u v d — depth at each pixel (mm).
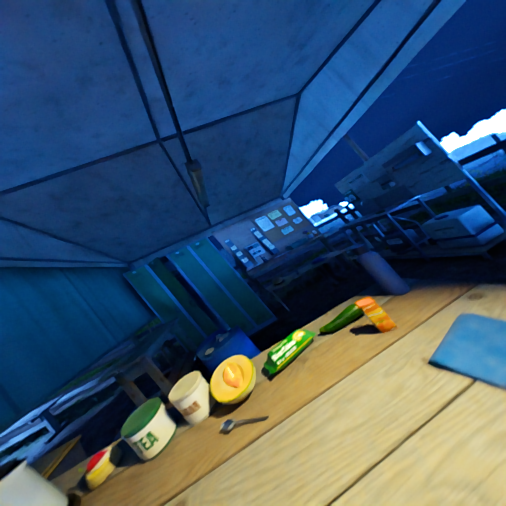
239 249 2631
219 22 677
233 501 288
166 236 2422
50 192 1306
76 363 1055
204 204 1578
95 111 848
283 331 1919
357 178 2356
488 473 205
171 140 1407
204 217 2509
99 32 577
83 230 1710
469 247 1596
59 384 916
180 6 589
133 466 444
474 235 1509
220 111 1322
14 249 1254
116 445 548
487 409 253
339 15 900
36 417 2049
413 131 1612
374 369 390
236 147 1728
